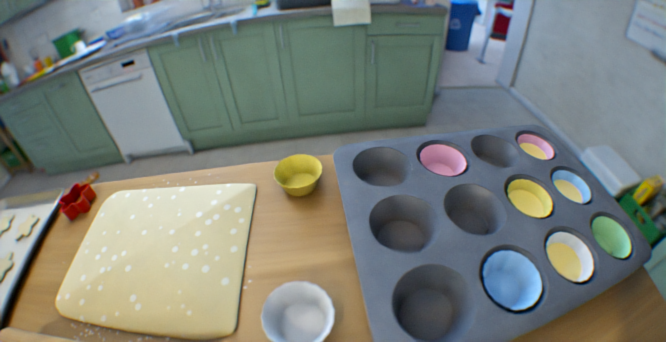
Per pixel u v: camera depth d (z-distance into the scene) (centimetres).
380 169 39.1
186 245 29.8
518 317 19.5
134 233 30.9
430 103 185.4
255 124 179.8
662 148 99.8
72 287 24.1
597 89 145.1
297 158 38.5
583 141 166.7
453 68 294.7
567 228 25.8
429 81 173.3
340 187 32.2
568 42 161.9
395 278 23.6
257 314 24.6
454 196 32.3
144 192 36.7
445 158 38.6
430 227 29.6
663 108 95.5
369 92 174.5
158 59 137.1
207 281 26.5
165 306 24.0
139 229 31.5
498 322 19.5
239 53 145.8
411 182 32.4
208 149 194.7
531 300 21.3
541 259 23.3
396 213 32.1
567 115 179.9
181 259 28.4
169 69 143.5
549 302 19.9
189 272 27.2
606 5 117.4
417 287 25.7
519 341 20.6
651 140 107.3
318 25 141.0
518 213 27.9
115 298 24.0
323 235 31.5
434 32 149.9
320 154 184.3
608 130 141.4
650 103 104.2
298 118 181.3
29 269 25.4
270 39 142.6
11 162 177.0
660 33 84.9
